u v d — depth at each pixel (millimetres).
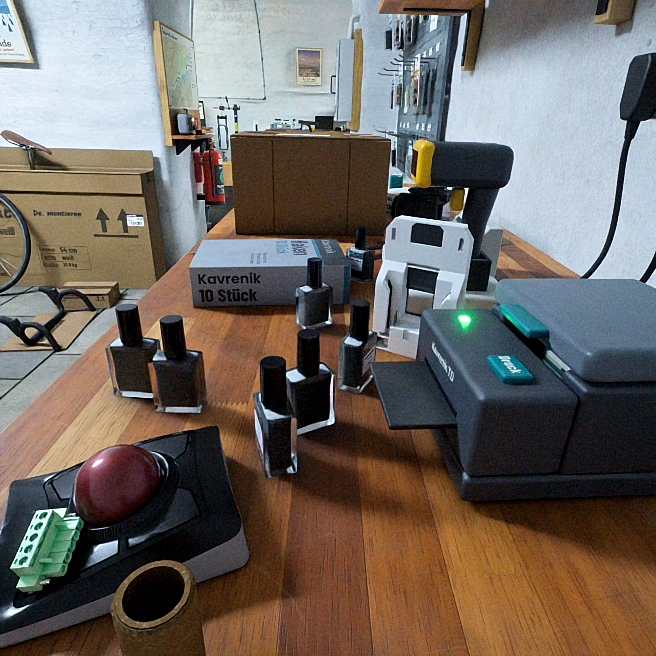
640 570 239
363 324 367
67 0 2527
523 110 1002
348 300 568
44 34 2635
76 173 2674
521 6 1030
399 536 254
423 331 348
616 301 305
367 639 203
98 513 221
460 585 228
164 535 218
